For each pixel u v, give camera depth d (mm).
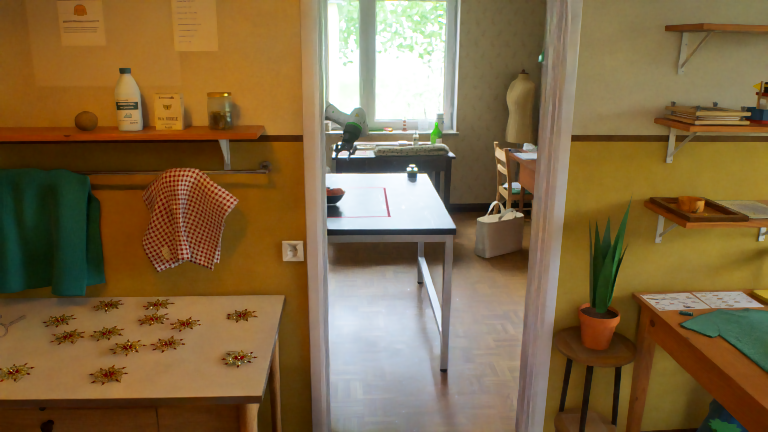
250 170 2048
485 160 6211
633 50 2110
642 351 2329
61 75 2007
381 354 3382
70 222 2027
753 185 2281
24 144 2061
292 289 2272
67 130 1957
